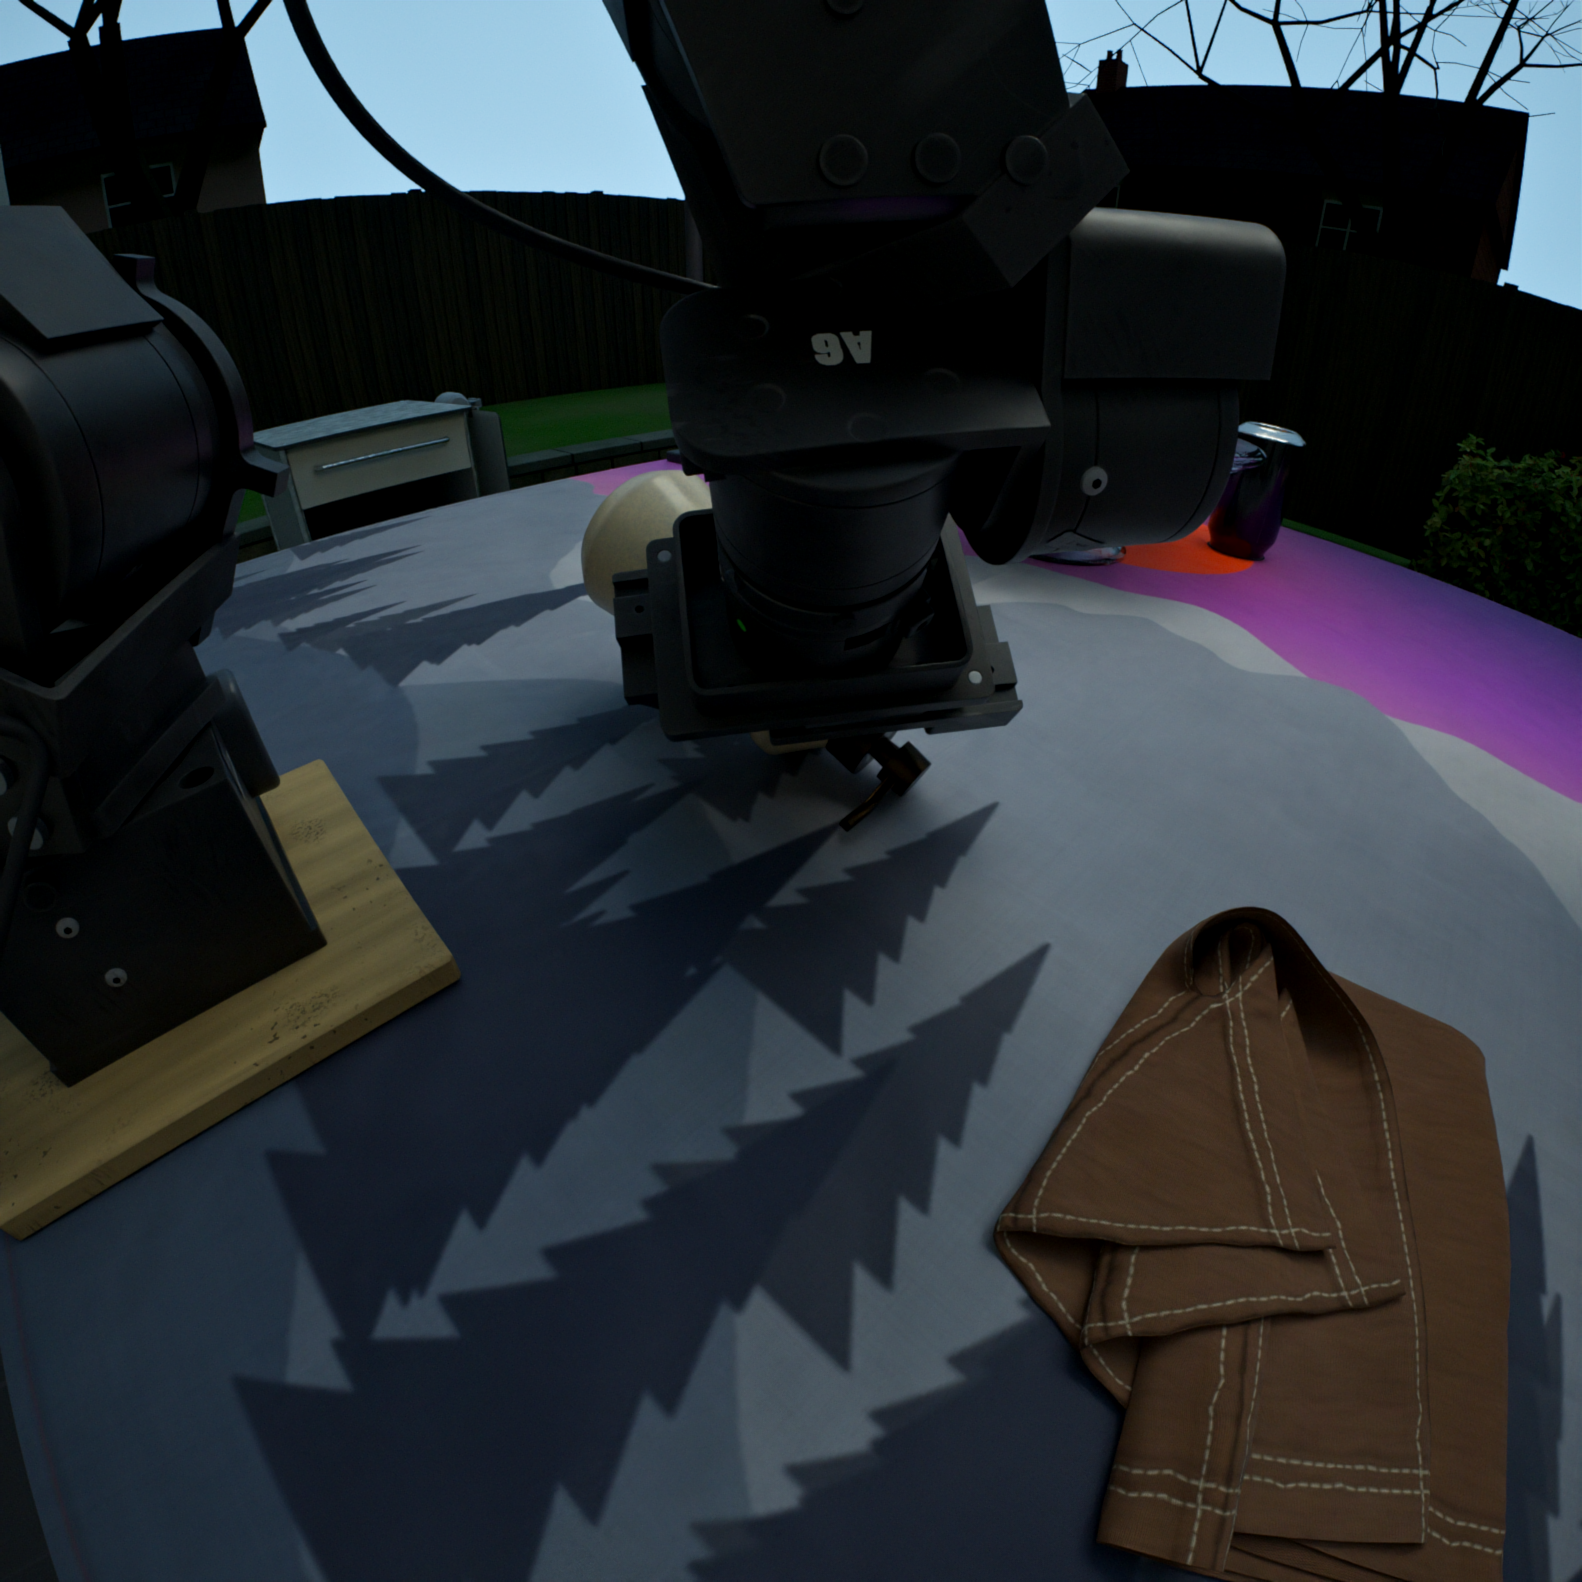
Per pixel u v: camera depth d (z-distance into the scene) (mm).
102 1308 116
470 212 118
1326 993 179
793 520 131
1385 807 293
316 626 422
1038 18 79
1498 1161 144
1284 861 262
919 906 240
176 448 126
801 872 252
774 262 154
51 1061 143
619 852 257
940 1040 197
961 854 262
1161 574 538
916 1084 186
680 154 130
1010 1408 123
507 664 376
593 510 632
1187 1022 183
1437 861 263
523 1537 99
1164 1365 119
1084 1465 113
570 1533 101
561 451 3591
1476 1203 137
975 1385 127
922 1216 157
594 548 278
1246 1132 155
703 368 119
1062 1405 122
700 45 77
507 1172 161
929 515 138
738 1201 159
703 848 260
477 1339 129
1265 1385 112
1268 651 428
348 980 190
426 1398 118
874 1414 122
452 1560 94
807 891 244
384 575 497
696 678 208
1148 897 245
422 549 546
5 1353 99
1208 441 130
